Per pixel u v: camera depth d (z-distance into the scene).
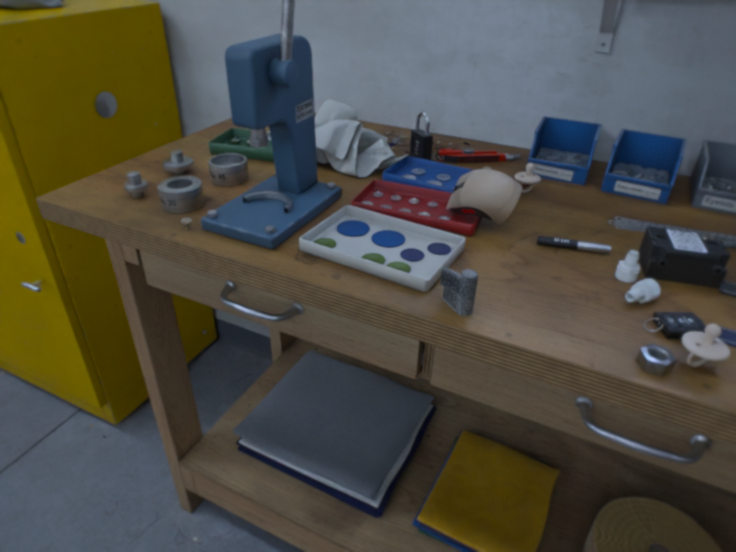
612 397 0.566
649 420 0.627
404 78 1.173
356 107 1.260
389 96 1.209
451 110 1.160
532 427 1.373
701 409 0.527
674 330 0.597
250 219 0.789
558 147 1.079
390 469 1.201
